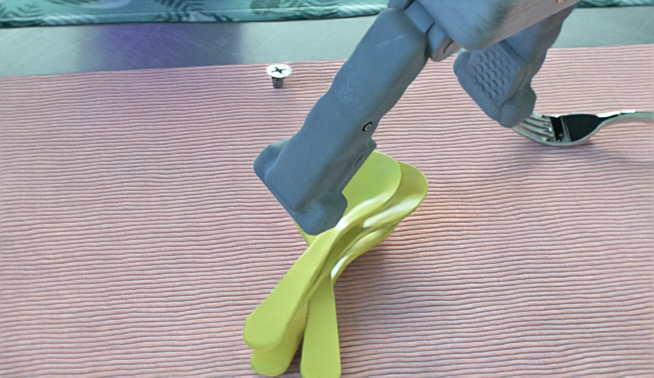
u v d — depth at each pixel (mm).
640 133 772
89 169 728
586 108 789
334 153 529
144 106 774
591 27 863
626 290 670
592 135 759
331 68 810
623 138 767
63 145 743
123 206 705
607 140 765
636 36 857
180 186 719
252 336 614
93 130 755
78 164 731
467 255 686
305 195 543
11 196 708
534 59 591
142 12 855
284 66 791
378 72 507
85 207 703
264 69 807
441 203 717
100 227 692
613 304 662
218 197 714
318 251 651
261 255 680
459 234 698
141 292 656
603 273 679
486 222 706
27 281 659
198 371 618
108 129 756
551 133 764
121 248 680
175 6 862
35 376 611
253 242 687
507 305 659
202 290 659
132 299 652
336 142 526
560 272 678
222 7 863
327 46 834
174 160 736
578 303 661
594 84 808
